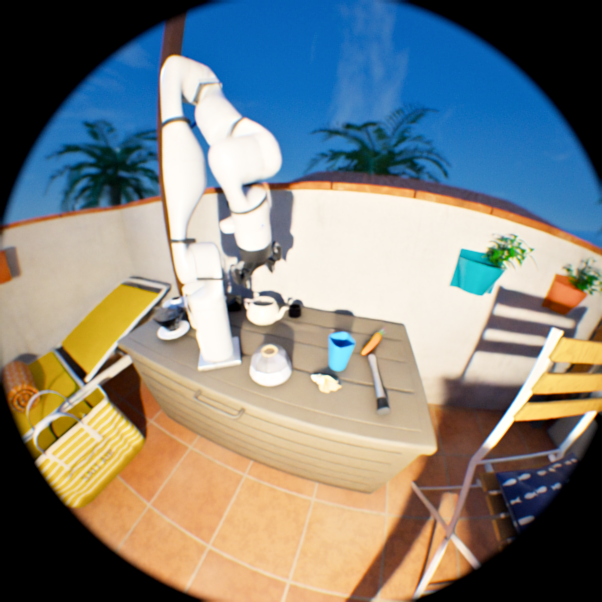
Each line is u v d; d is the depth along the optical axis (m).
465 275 0.604
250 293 0.968
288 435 0.452
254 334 0.663
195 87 0.235
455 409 0.911
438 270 0.670
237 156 0.204
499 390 0.800
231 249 0.886
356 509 0.522
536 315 0.592
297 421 0.386
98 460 0.416
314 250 0.780
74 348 0.670
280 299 0.933
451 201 0.539
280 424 0.440
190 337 0.620
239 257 0.893
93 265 0.905
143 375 0.620
